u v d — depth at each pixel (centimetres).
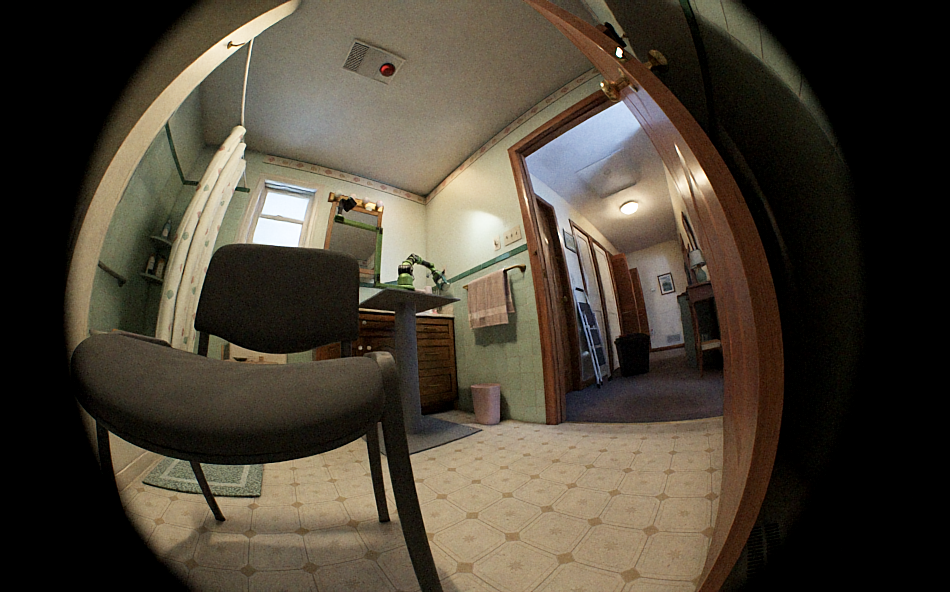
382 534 39.8
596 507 43.6
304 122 144.2
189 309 81.1
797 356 21.8
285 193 180.3
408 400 131.9
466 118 175.5
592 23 75.6
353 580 21.7
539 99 153.4
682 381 143.4
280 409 14.1
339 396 17.9
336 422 15.8
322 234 193.3
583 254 300.1
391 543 36.7
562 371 139.2
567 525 39.5
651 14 24.1
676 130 19.4
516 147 170.7
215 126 99.6
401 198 260.8
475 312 177.6
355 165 214.5
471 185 214.2
